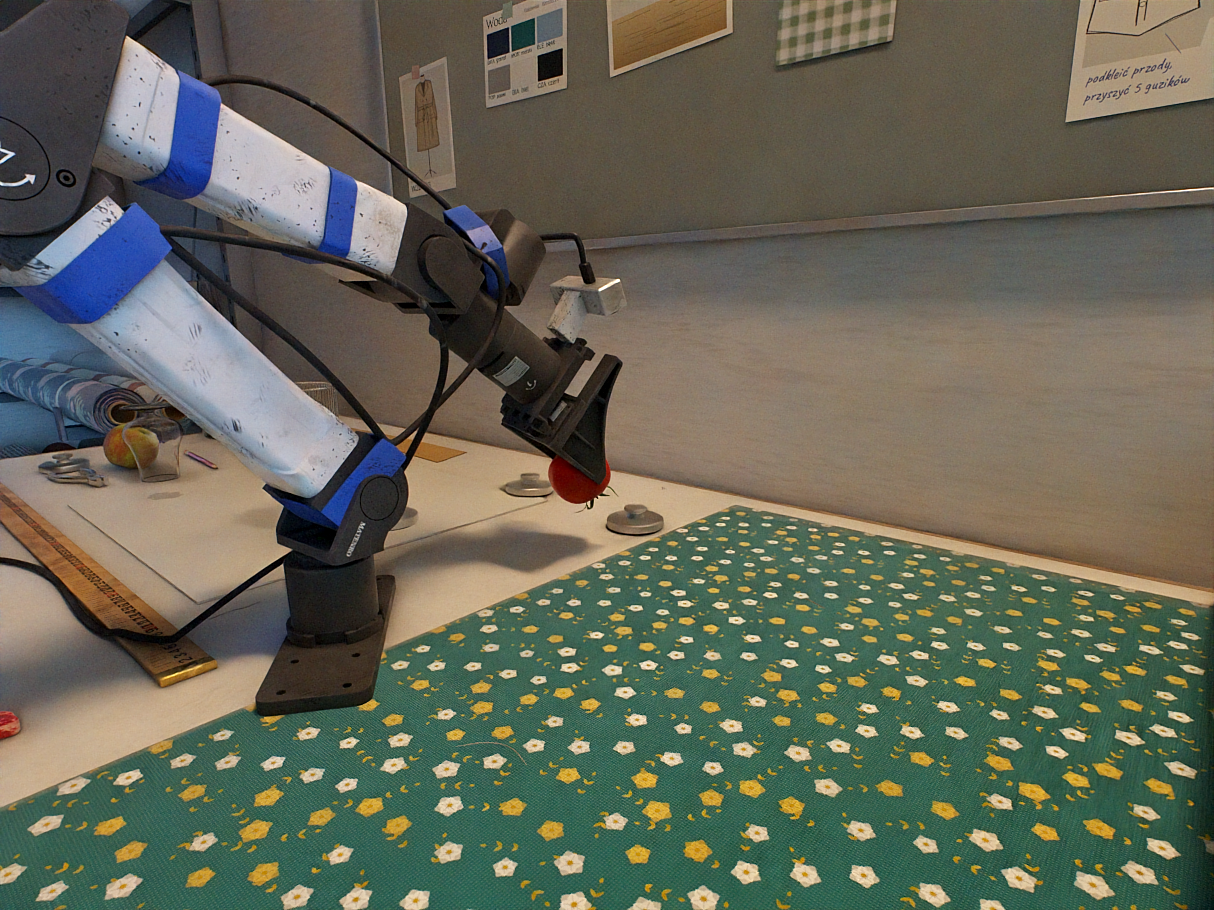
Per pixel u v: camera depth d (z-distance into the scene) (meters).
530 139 1.042
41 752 0.397
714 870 0.311
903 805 0.351
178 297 0.384
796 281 0.822
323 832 0.335
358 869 0.313
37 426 2.535
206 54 1.602
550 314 1.104
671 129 0.879
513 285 0.581
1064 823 0.338
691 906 0.293
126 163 0.366
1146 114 0.578
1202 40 0.547
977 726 0.415
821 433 0.839
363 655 0.482
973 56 0.650
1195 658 0.492
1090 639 0.520
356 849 0.324
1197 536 0.620
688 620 0.555
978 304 0.700
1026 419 0.692
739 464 0.925
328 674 0.458
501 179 1.100
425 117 1.191
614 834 0.333
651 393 1.000
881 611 0.569
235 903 0.295
